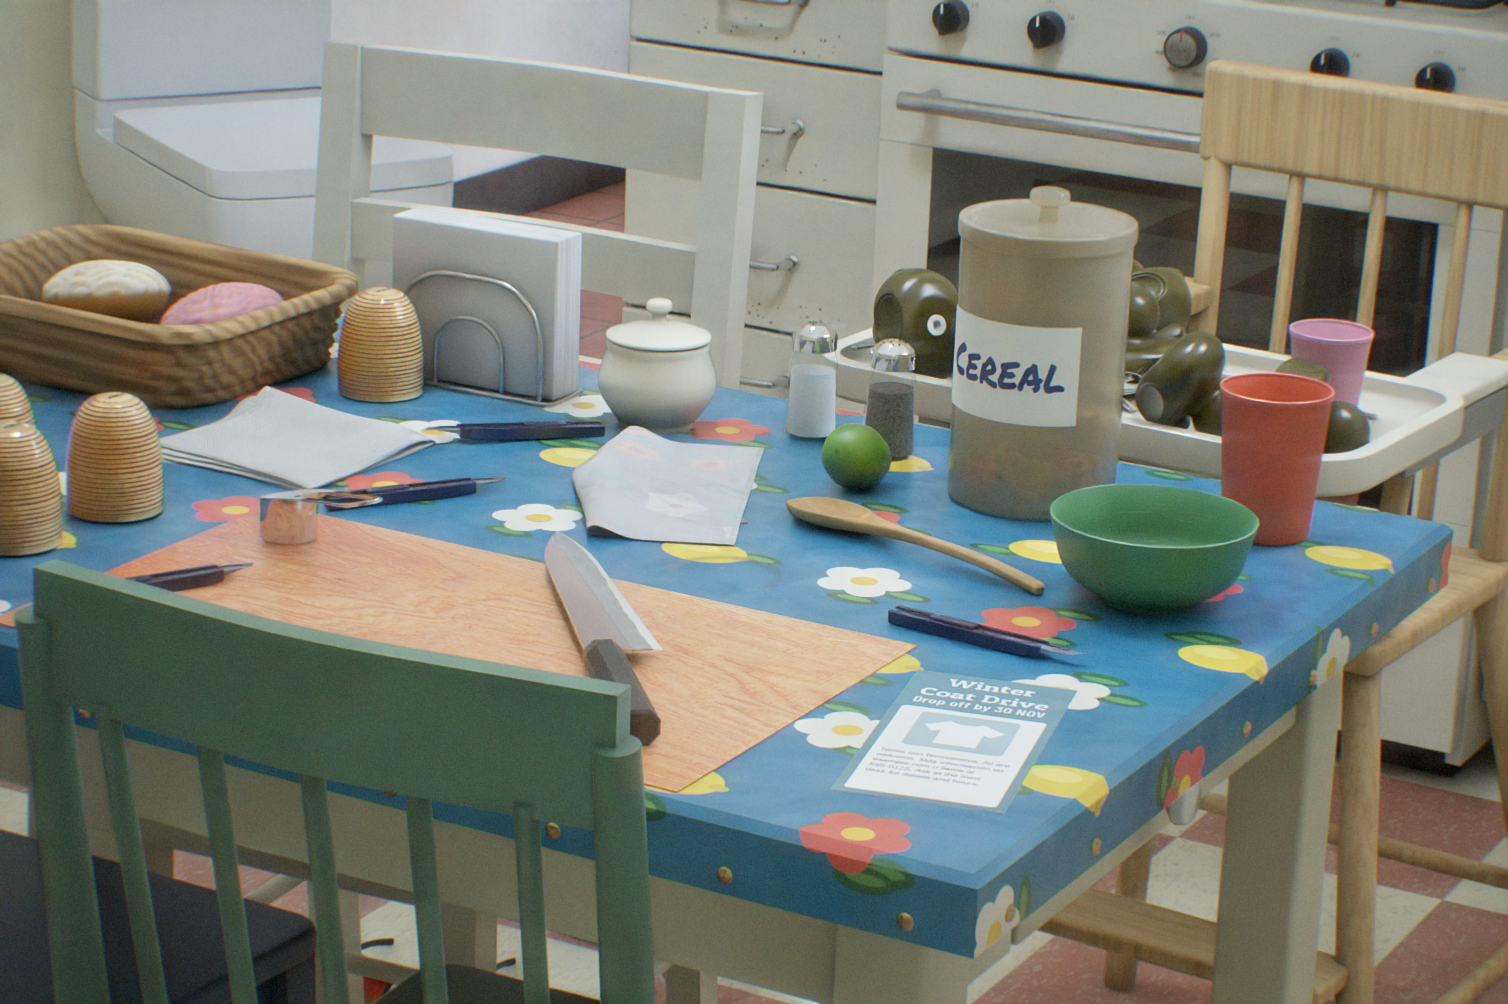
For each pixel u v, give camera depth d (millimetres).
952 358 2872
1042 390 2535
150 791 2321
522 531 2499
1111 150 4166
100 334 2738
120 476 2469
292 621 2304
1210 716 2231
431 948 1994
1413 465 2875
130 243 2991
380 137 5016
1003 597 2407
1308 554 2519
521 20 6653
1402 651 3017
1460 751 4189
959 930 1975
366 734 1945
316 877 2010
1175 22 4094
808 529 2529
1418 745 4175
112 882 2681
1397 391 2901
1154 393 2752
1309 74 3238
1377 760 2999
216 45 5219
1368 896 3000
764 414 2796
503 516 2529
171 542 2447
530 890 1941
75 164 5617
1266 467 2512
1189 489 2455
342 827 2251
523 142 3152
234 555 2423
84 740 2338
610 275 3125
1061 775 2109
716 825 2035
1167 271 2961
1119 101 4146
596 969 3654
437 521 2513
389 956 3663
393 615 2322
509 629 2306
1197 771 2229
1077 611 2386
